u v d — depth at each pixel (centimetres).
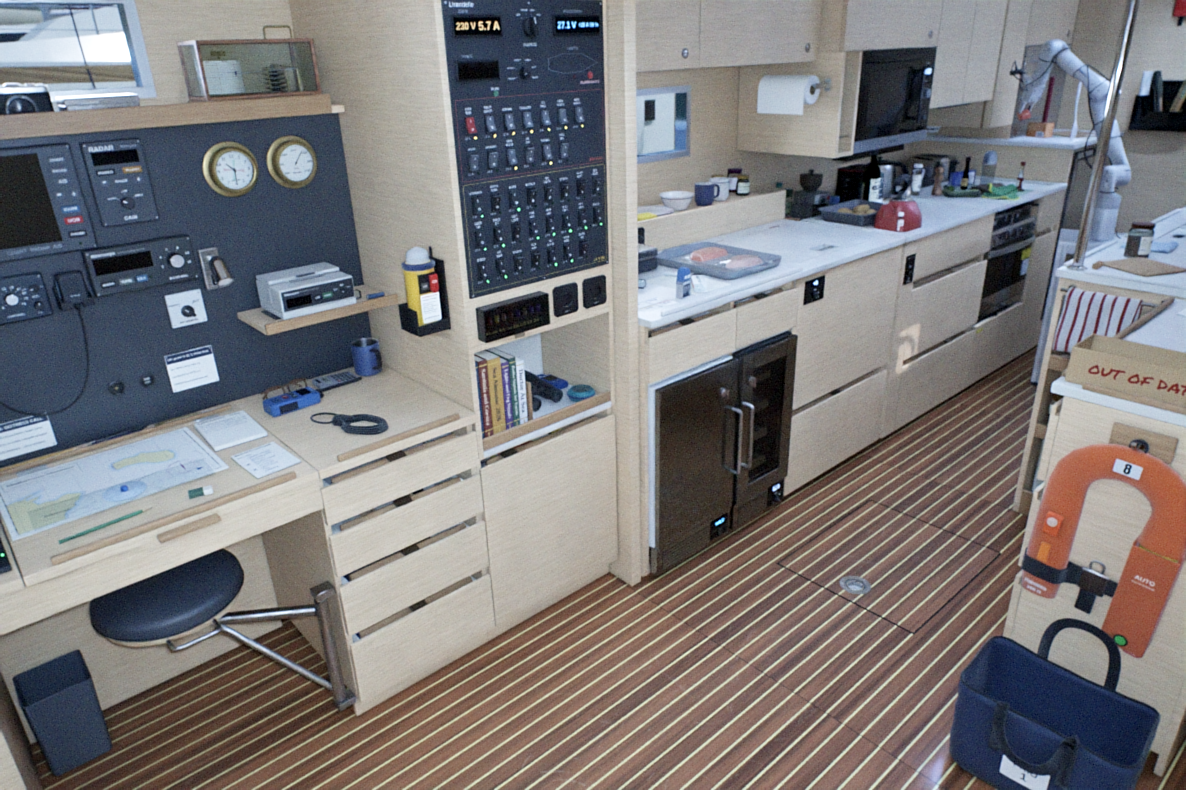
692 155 345.0
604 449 245.3
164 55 205.0
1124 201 453.8
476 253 193.6
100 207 184.5
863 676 223.5
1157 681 184.6
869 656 230.7
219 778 198.9
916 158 445.8
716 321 248.5
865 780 192.2
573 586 261.2
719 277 264.9
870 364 323.4
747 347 266.8
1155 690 185.5
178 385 208.4
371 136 206.7
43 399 189.1
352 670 206.9
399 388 223.8
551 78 194.1
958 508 301.2
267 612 196.3
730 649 235.2
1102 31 438.8
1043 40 426.3
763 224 342.6
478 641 239.0
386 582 203.8
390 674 213.2
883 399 342.8
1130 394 172.1
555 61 193.5
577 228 212.7
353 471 192.5
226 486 175.6
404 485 199.2
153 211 191.9
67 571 151.4
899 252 313.8
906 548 278.7
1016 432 356.8
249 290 214.0
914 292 331.6
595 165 210.8
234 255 208.9
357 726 212.8
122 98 181.1
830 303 290.2
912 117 357.5
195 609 181.1
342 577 203.0
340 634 205.4
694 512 265.1
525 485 227.1
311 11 211.7
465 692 222.9
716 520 277.0
